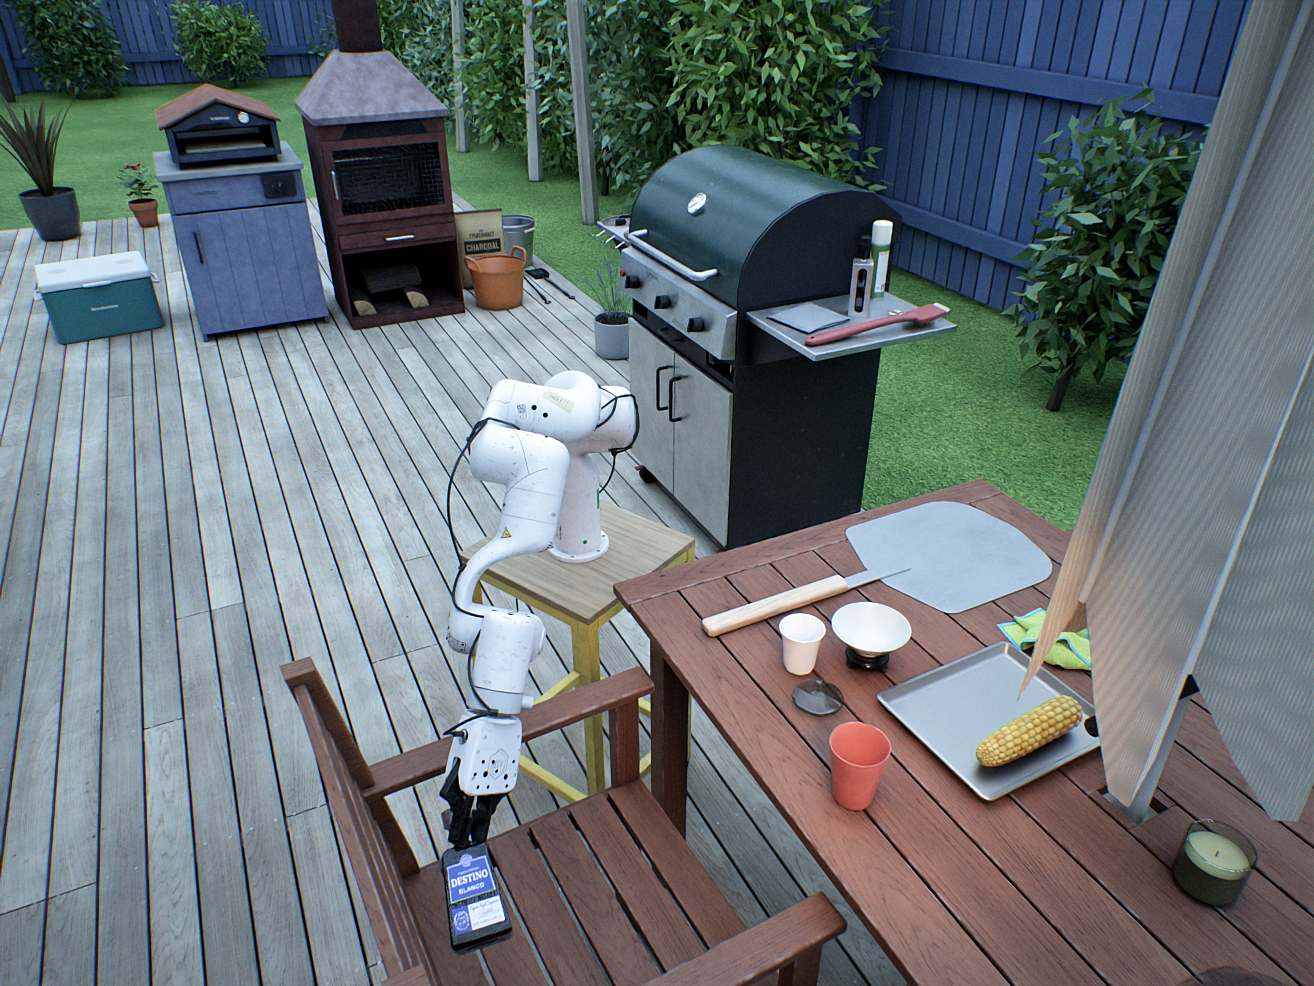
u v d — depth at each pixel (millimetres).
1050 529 1819
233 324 4641
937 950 1069
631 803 1625
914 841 1197
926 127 5097
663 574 1695
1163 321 917
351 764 1343
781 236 2448
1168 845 1191
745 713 1393
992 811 1238
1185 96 3721
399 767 1410
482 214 5187
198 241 4403
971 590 1648
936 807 1243
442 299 5000
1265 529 904
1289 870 1159
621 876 1499
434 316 4927
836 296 2619
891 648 1444
